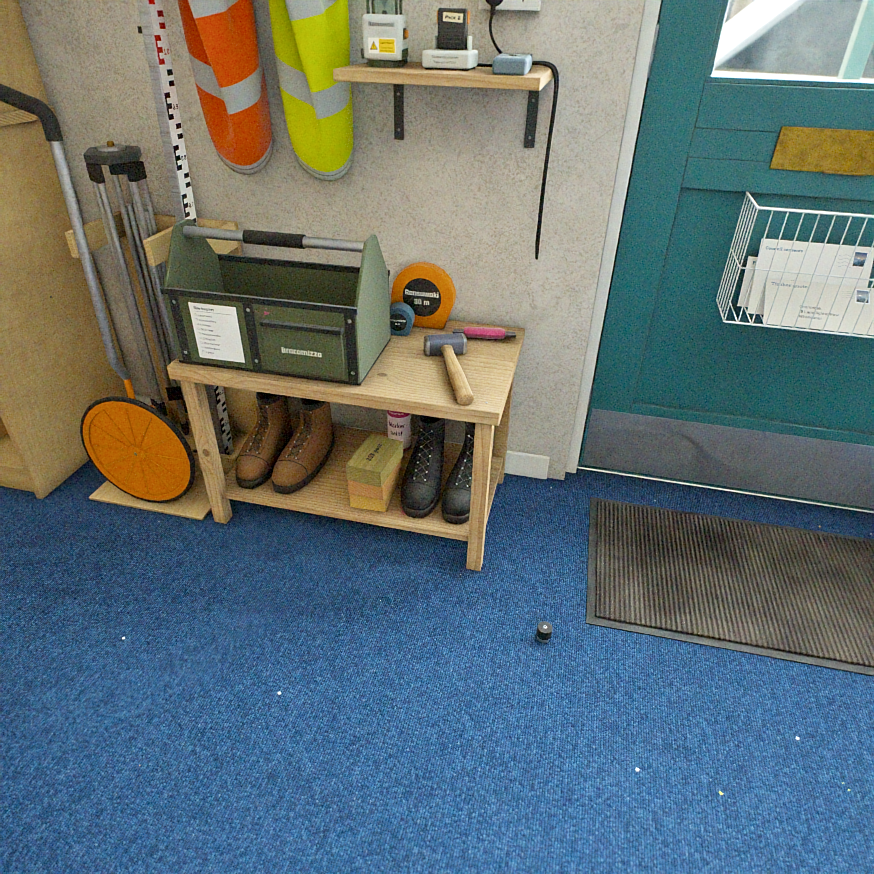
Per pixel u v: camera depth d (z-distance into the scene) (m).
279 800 1.074
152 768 1.115
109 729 1.173
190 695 1.233
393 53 1.156
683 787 1.104
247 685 1.254
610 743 1.168
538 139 1.348
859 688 1.274
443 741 1.166
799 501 1.760
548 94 1.297
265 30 1.355
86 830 1.029
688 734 1.186
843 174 1.283
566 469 1.847
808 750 1.164
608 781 1.111
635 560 1.545
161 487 1.654
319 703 1.224
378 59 1.168
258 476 1.608
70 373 1.739
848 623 1.397
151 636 1.346
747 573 1.516
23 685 1.245
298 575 1.498
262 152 1.412
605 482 1.815
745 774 1.125
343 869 0.990
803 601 1.447
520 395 1.701
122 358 1.933
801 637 1.363
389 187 1.477
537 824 1.050
